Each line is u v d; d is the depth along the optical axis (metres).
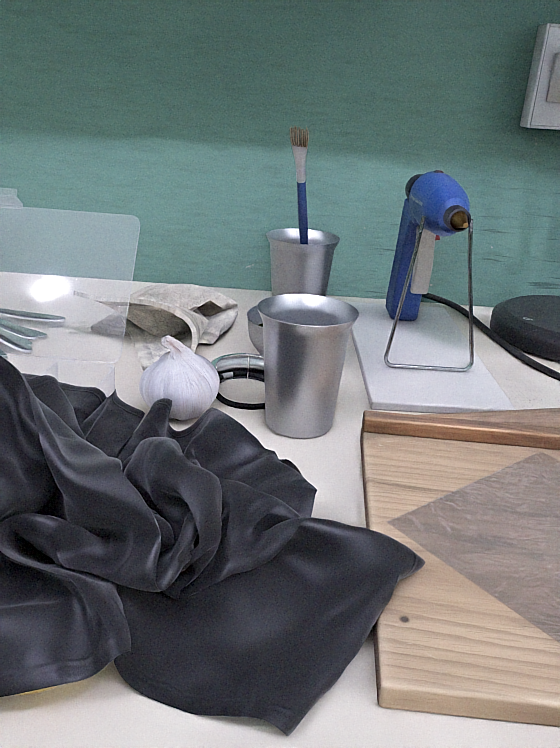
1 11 0.630
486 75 0.633
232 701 0.236
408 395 0.478
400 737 0.234
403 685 0.240
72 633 0.237
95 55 0.641
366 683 0.254
